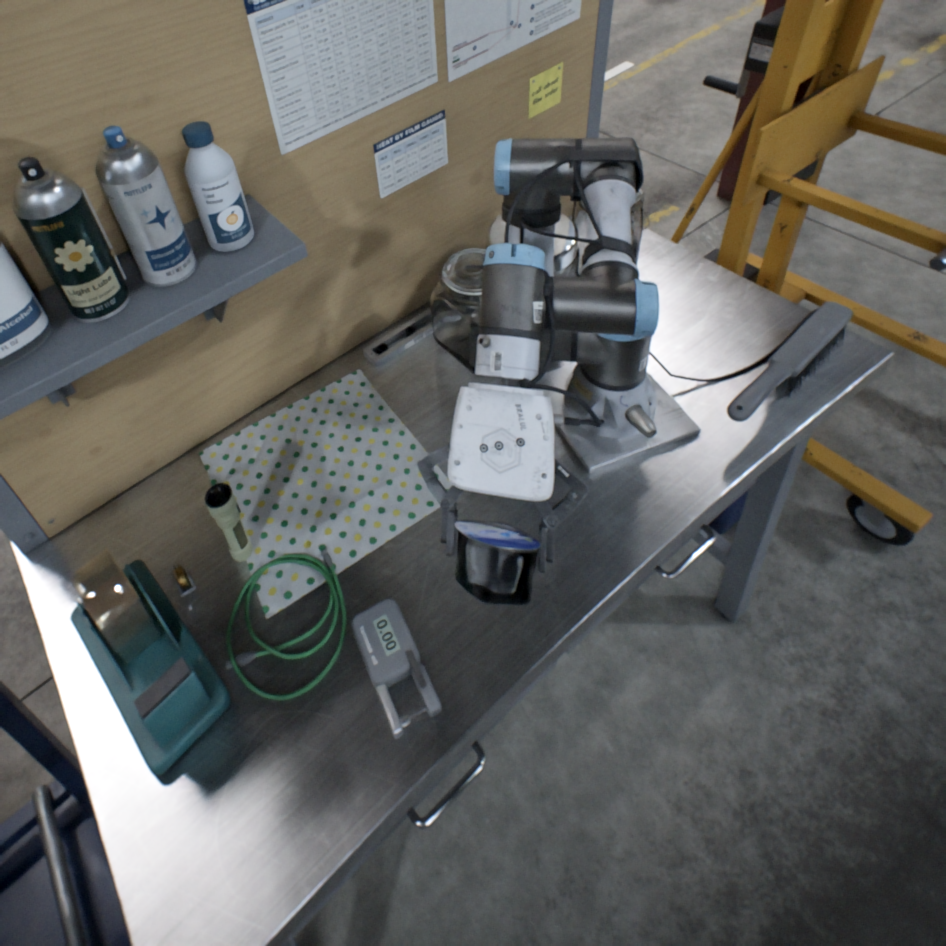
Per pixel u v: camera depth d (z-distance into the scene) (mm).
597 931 1394
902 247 2532
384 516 1057
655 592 1780
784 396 1138
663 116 3308
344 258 1184
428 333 1308
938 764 1522
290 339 1201
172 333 1051
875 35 3574
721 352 1211
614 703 1628
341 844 804
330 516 1066
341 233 1153
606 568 971
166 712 838
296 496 1099
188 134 823
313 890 782
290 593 994
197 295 860
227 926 773
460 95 1162
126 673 928
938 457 1971
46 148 827
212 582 1021
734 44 3702
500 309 748
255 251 910
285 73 955
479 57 1146
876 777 1513
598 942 1385
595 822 1495
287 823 822
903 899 1397
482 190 1309
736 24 3852
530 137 1316
